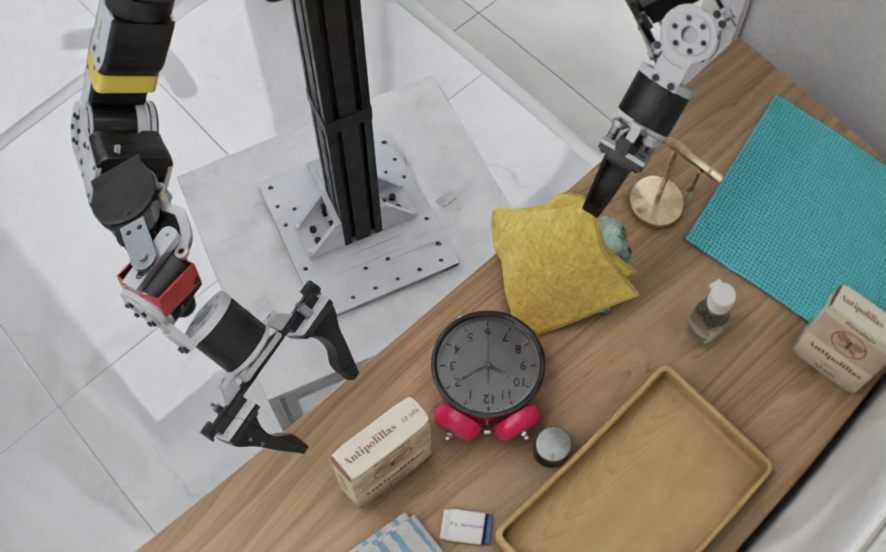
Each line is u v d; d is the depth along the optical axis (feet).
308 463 3.377
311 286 3.087
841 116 4.315
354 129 4.102
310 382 4.645
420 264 4.854
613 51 7.320
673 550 3.119
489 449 3.360
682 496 3.205
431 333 3.573
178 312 2.865
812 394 3.349
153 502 5.950
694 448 3.281
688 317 3.531
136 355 6.419
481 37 7.443
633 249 3.674
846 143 3.821
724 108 3.943
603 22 7.454
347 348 3.093
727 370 3.424
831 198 3.704
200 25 7.669
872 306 3.039
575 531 3.182
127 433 6.171
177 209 2.932
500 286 3.641
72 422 6.222
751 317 3.511
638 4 3.032
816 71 4.278
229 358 2.903
